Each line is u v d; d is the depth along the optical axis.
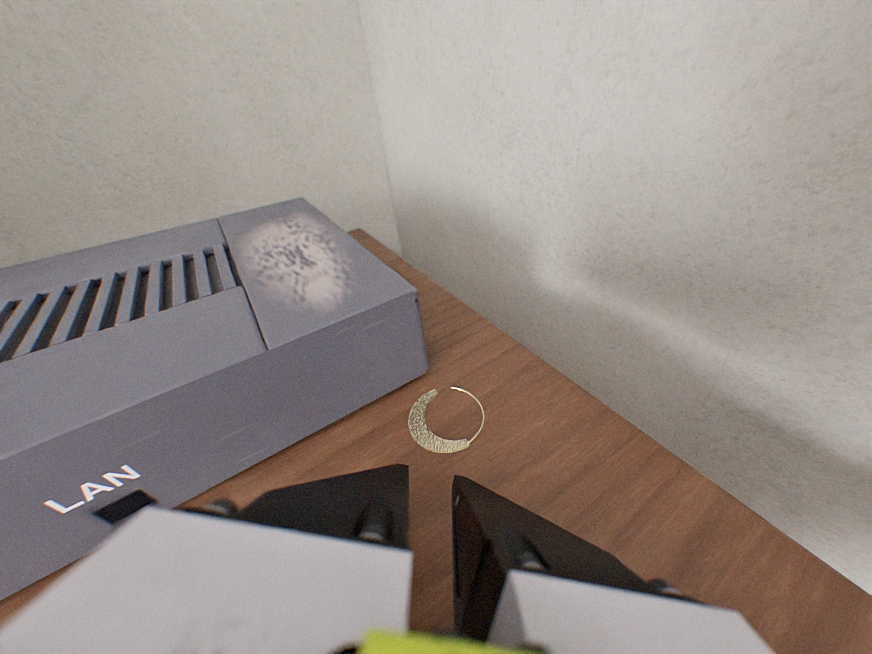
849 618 0.099
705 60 0.144
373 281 0.160
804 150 0.131
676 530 0.119
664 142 0.168
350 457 0.152
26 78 0.258
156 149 0.314
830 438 0.162
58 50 0.259
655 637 0.050
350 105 0.384
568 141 0.211
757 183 0.146
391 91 0.357
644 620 0.053
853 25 0.111
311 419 0.155
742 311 0.170
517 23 0.208
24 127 0.268
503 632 0.053
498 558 0.062
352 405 0.165
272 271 0.177
